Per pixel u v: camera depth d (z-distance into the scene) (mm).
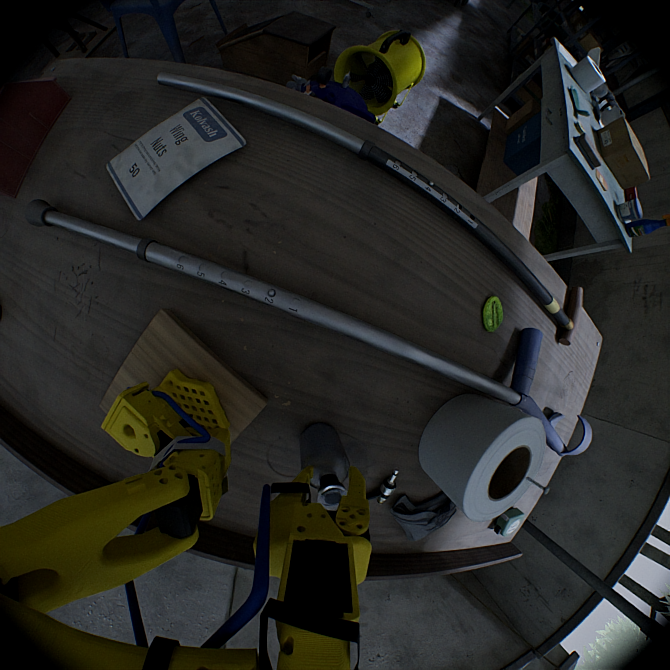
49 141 136
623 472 564
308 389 256
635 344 693
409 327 272
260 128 210
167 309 210
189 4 564
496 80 1113
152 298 211
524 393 268
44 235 162
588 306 1027
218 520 250
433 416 291
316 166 230
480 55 1058
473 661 410
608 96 335
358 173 240
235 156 210
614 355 801
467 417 245
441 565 303
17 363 167
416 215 259
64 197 163
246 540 250
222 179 211
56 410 189
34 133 112
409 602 743
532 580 667
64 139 144
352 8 812
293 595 53
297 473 264
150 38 585
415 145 1045
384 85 760
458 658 433
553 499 836
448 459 230
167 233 206
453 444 233
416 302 271
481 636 535
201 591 525
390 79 682
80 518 55
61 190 160
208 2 595
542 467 383
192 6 577
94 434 206
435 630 585
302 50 617
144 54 613
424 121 1038
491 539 381
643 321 665
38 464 150
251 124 207
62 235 171
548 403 355
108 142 167
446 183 263
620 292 821
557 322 338
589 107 411
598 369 876
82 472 193
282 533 95
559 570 587
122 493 78
